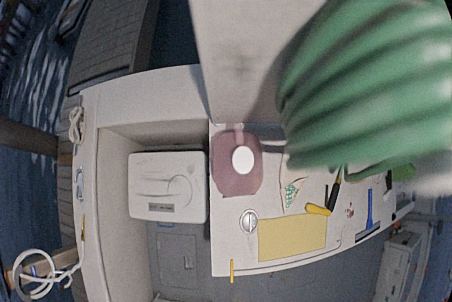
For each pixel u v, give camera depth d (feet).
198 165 3.671
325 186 2.088
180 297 4.560
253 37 0.710
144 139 4.073
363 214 2.047
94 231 2.255
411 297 2.220
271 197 2.076
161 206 3.584
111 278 2.576
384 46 0.225
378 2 0.193
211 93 1.281
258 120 1.931
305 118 0.579
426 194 2.932
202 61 0.893
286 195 2.005
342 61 0.370
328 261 4.660
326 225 2.030
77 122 2.225
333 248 2.008
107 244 2.684
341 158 0.399
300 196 2.077
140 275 3.934
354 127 0.338
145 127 3.099
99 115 2.425
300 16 0.545
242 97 1.357
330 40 0.400
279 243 2.015
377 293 4.142
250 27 0.649
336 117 0.392
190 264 4.817
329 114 0.432
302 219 2.040
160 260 4.668
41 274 1.326
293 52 0.781
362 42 0.284
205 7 0.544
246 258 2.008
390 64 0.203
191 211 3.588
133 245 3.819
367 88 0.290
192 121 2.945
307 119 0.570
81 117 2.332
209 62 0.904
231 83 1.141
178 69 2.487
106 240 2.672
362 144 0.318
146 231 4.740
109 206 2.942
